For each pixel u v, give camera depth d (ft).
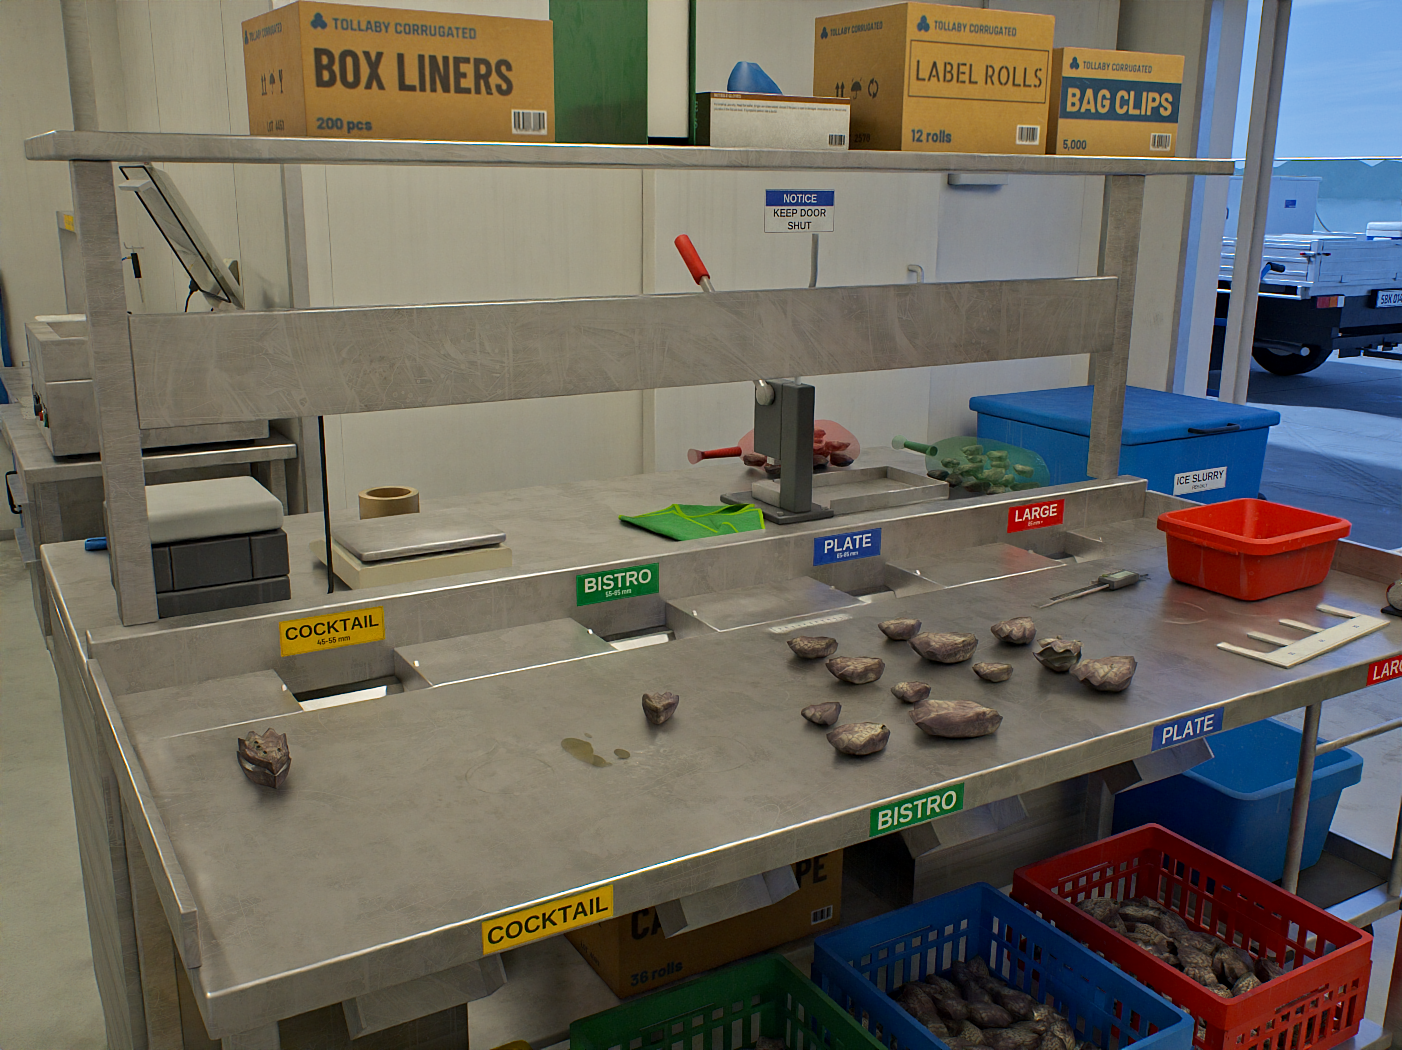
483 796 4.156
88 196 4.614
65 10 4.485
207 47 12.556
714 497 8.121
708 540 6.287
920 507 6.965
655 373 5.969
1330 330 29.245
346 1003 4.699
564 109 5.846
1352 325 29.129
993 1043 6.229
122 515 4.911
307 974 3.253
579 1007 6.931
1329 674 5.296
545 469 12.387
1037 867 7.028
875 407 13.904
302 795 4.152
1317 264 27.754
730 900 5.547
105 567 6.553
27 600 15.354
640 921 6.948
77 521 12.371
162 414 4.918
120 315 4.753
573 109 5.768
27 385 14.313
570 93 5.775
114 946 5.711
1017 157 6.102
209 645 5.073
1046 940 6.460
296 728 4.657
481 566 6.279
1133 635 5.698
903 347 6.679
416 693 4.983
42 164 17.112
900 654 5.442
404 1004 4.835
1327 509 20.252
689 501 8.013
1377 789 10.842
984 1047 6.147
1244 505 6.789
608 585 5.939
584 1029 5.689
